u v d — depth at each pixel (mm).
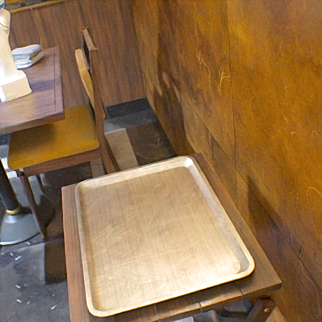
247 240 862
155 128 2844
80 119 2043
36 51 2033
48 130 1991
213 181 1049
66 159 1865
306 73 719
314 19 645
